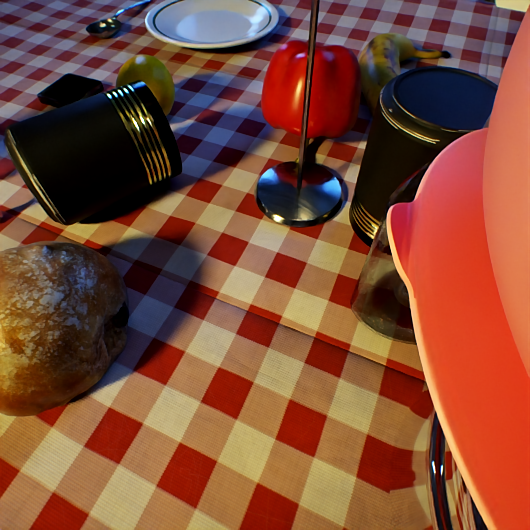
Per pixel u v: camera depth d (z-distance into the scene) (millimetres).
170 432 189
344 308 229
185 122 344
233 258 252
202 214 276
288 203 270
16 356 160
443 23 443
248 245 259
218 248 258
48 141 218
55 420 193
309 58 196
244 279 242
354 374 205
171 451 184
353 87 272
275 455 182
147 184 264
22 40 449
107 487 174
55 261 185
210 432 189
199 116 349
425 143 175
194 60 413
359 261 249
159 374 207
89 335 182
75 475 177
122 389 202
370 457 181
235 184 294
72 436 188
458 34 431
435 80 196
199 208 280
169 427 190
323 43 432
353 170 302
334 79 264
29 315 165
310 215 265
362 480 175
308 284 239
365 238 254
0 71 408
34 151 215
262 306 231
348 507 169
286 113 274
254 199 284
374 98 320
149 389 202
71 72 403
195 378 205
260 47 429
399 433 174
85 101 236
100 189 240
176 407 196
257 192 280
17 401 168
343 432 188
